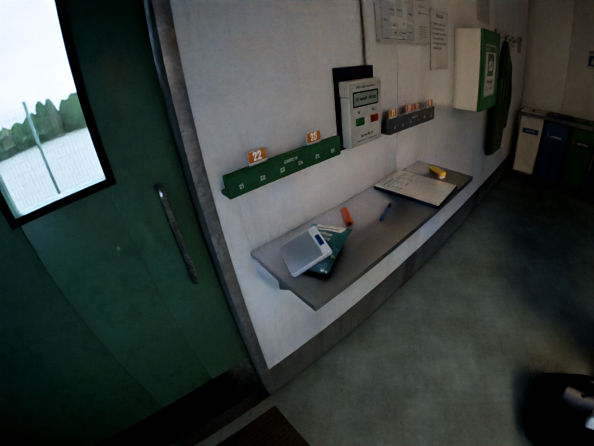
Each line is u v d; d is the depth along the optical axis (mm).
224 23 572
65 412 661
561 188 2579
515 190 2677
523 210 2329
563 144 2325
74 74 461
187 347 913
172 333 854
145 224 689
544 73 2430
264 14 620
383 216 930
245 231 829
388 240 831
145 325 779
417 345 1399
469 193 2183
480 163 2159
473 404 1036
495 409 981
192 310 877
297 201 920
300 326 1193
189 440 1067
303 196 929
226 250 804
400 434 1005
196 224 787
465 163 1875
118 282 685
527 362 1127
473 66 1231
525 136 2669
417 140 1289
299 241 791
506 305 1482
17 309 513
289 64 721
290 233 928
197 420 1086
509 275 1686
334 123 904
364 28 815
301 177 895
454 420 998
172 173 692
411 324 1529
